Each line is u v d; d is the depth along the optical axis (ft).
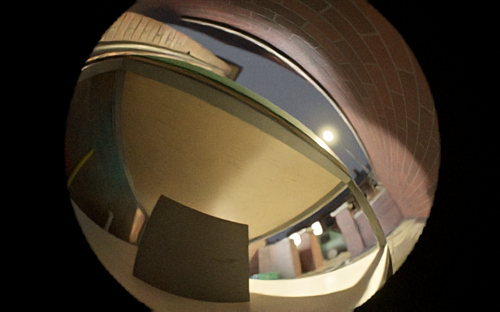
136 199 1.949
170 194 1.826
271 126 1.025
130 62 0.488
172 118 1.066
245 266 0.768
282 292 0.594
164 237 0.622
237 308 0.245
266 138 1.243
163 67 0.696
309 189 1.776
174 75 0.719
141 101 0.894
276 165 1.449
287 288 0.724
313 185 1.724
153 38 0.999
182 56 2.326
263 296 0.534
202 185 1.638
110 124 1.147
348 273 0.403
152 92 0.869
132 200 2.785
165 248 0.546
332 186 1.802
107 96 0.754
